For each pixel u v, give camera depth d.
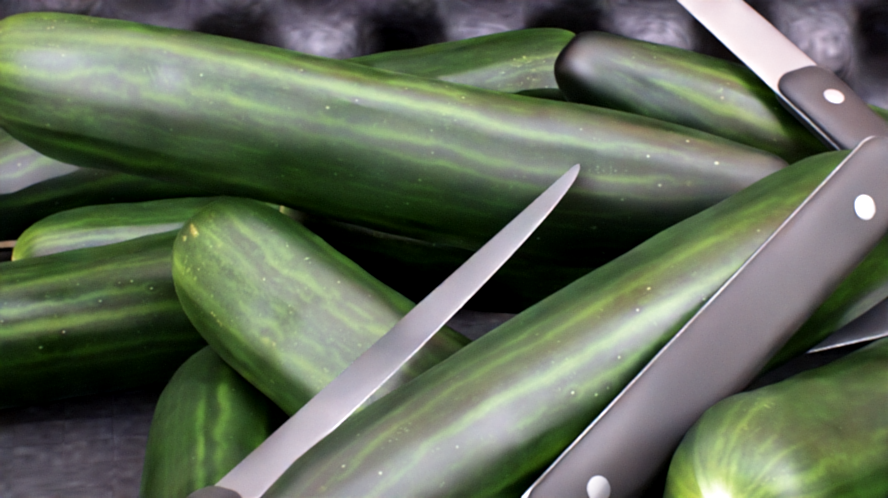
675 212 0.566
